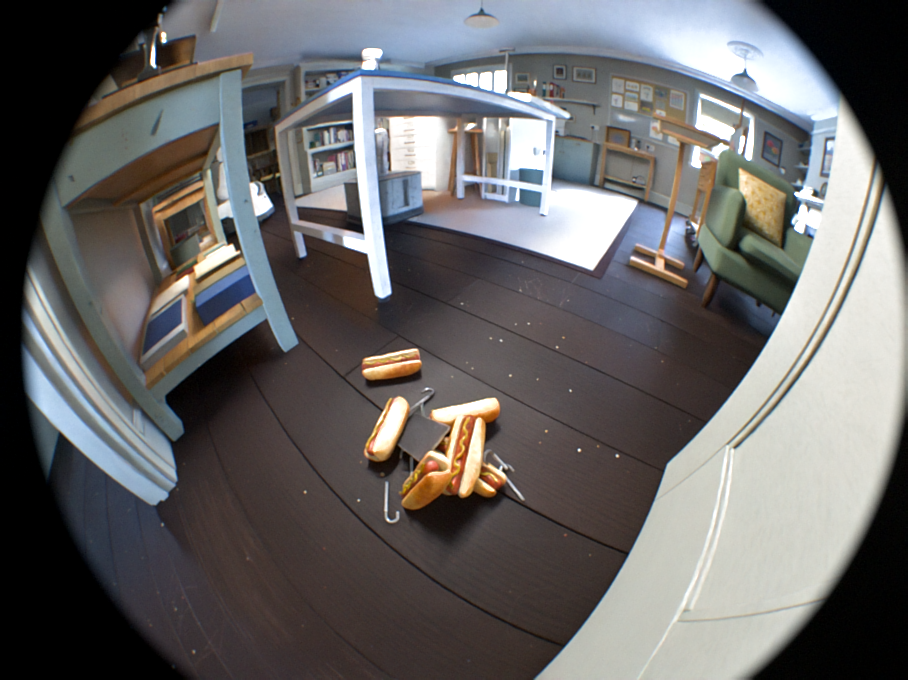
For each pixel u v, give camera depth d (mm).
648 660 75
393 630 246
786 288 599
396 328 841
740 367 685
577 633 224
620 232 1696
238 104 305
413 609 284
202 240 1403
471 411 535
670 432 536
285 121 748
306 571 306
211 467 417
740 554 100
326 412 595
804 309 144
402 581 326
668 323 884
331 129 3030
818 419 85
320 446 524
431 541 391
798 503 66
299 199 2942
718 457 259
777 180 613
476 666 196
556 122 3428
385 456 482
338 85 506
